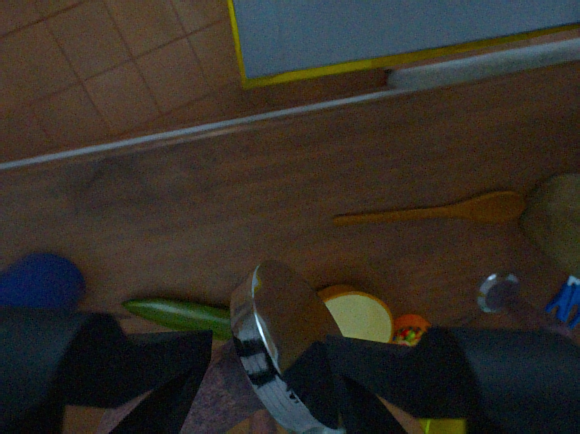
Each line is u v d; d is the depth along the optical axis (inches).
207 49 46.27
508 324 17.92
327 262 15.33
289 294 4.60
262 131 13.04
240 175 13.52
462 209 14.66
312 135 13.32
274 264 4.78
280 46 11.31
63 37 43.86
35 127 47.01
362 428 3.20
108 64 45.47
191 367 3.73
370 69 49.67
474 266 16.38
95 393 2.05
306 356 3.97
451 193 14.90
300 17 11.08
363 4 11.17
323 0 11.00
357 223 14.42
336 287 14.53
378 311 15.09
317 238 14.86
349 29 11.38
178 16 44.63
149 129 48.86
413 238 15.44
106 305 14.74
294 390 3.36
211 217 13.96
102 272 14.21
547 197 14.18
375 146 13.77
